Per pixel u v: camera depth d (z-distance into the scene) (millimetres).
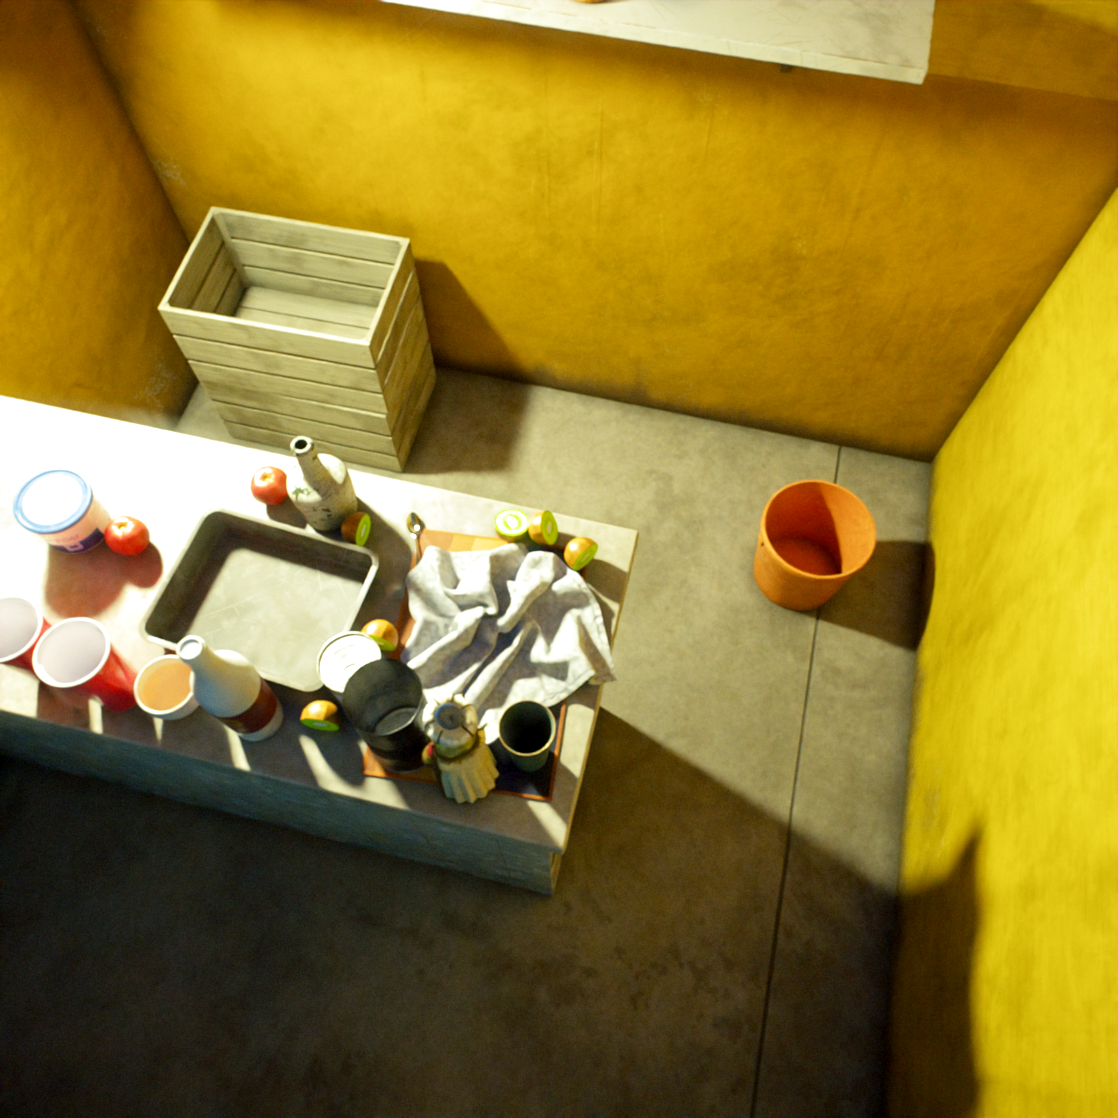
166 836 2127
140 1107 1894
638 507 2502
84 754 1817
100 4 1895
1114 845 1236
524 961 2009
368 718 1304
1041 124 1640
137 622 1428
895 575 2411
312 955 2016
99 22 1934
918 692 2218
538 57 1759
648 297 2257
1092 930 1245
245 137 2114
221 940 2030
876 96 1666
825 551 2438
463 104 1893
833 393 2405
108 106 2073
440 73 1842
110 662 1257
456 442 2596
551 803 1306
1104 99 1576
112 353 2273
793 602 2314
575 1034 1947
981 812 1693
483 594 1378
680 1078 1912
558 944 2023
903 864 2056
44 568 1470
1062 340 1803
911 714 2235
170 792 2047
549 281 2291
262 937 2032
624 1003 1972
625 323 2360
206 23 1872
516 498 2516
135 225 2253
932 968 1764
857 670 2297
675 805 2154
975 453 2185
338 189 2188
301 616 1428
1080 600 1486
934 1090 1638
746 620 2357
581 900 2063
